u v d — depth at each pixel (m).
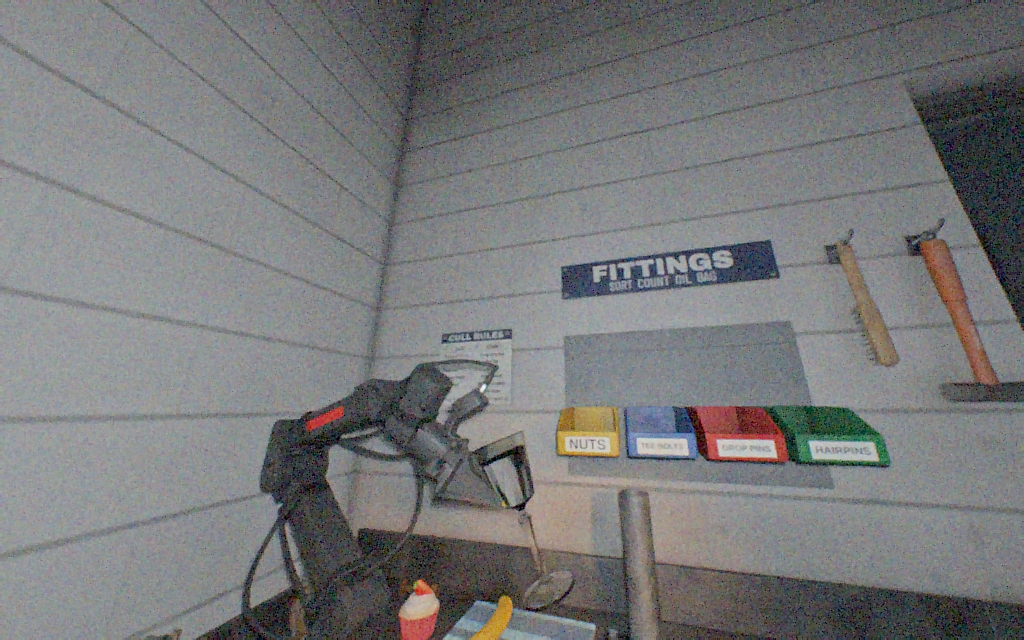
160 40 0.545
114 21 0.494
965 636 0.473
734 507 0.604
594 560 0.631
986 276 0.597
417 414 0.448
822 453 0.441
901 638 0.490
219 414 0.579
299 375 0.729
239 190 0.642
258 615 0.558
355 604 0.413
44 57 0.428
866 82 0.765
